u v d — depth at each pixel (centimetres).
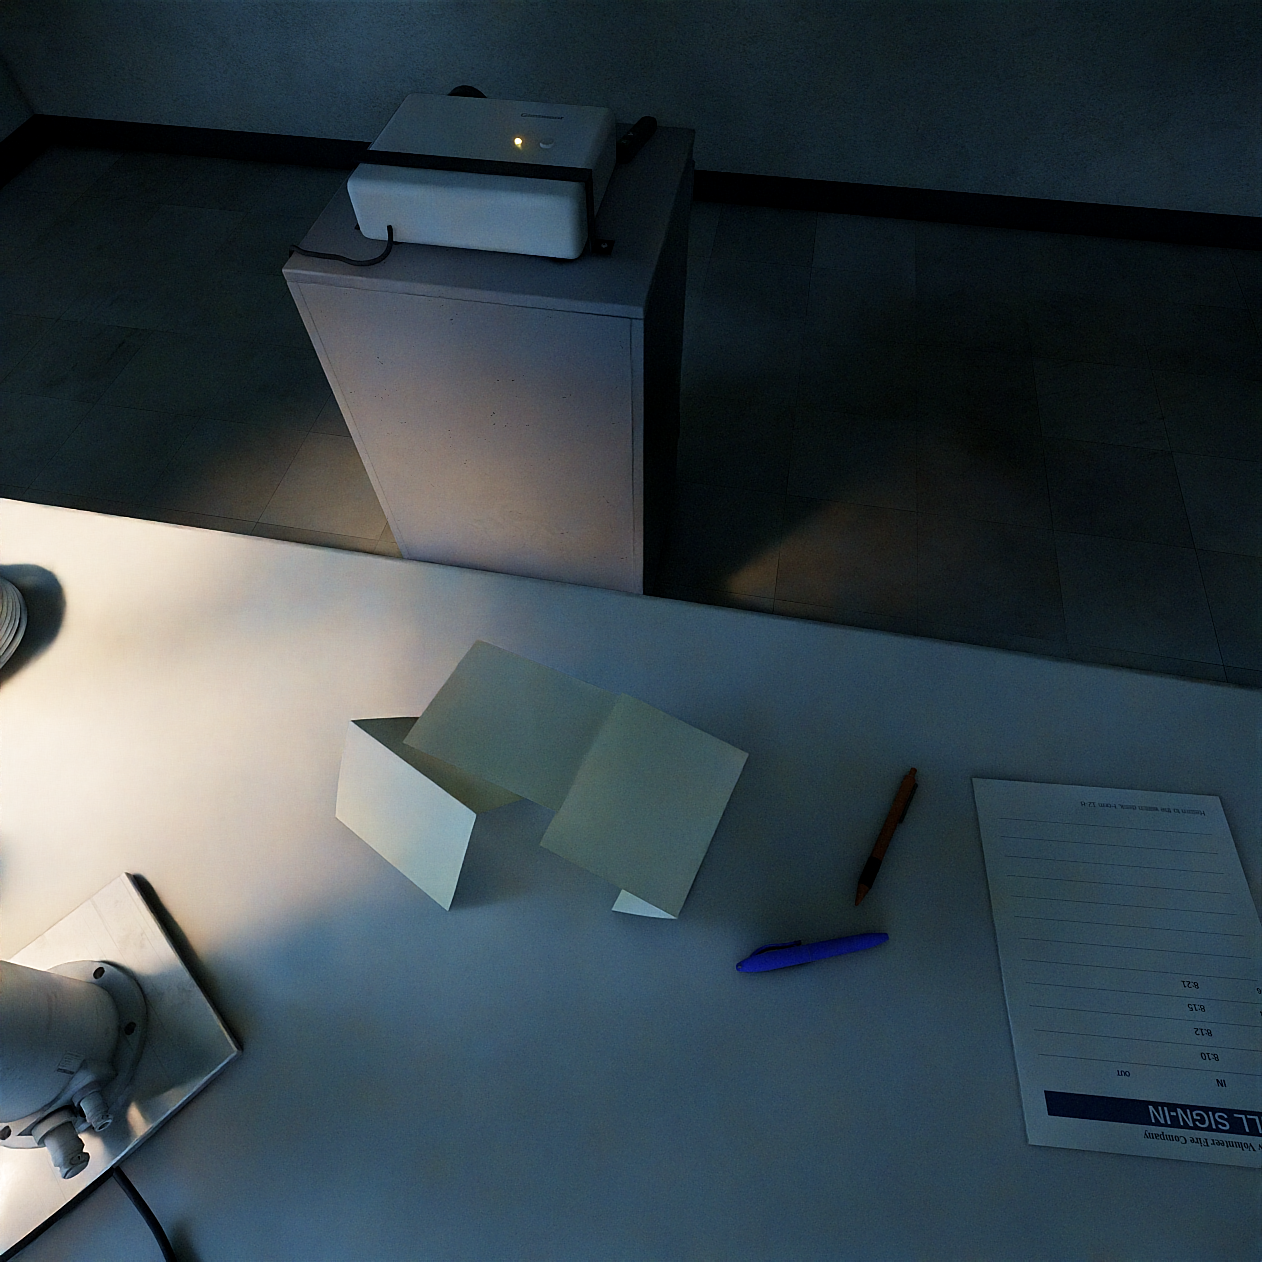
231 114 263.4
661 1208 55.6
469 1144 57.8
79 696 78.6
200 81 256.1
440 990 63.5
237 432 203.2
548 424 121.4
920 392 206.5
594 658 79.9
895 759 73.4
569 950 64.9
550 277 104.6
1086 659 162.6
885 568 176.1
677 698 77.3
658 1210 55.5
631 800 60.8
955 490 188.1
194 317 229.3
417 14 227.7
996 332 219.0
